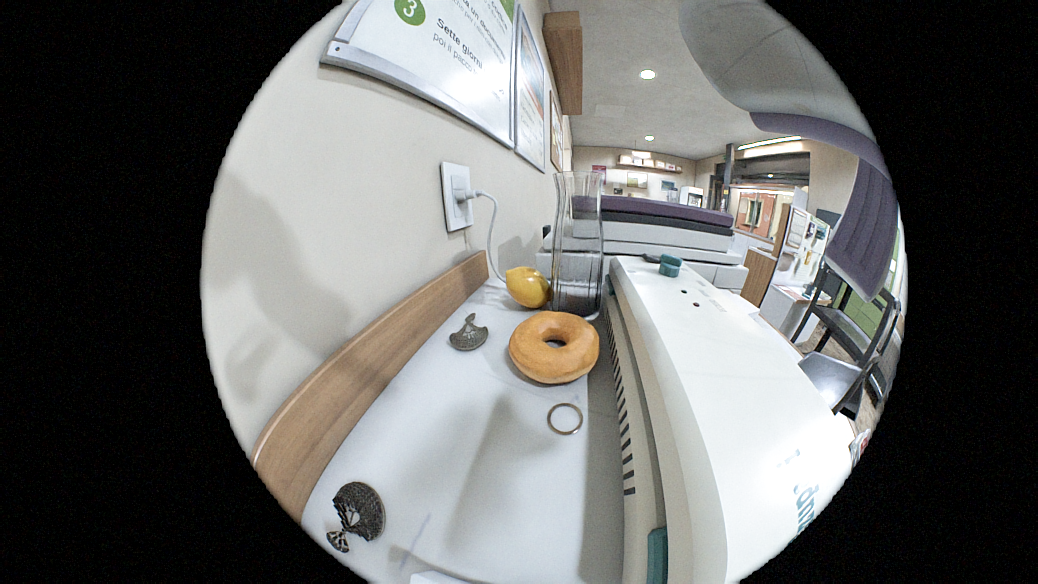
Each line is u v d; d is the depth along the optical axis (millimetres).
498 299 329
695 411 58
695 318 122
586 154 5289
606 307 249
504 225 522
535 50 487
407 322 184
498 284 387
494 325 259
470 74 204
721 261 358
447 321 263
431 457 90
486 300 325
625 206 349
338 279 106
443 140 217
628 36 787
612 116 2876
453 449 101
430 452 94
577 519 60
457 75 177
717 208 4351
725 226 324
